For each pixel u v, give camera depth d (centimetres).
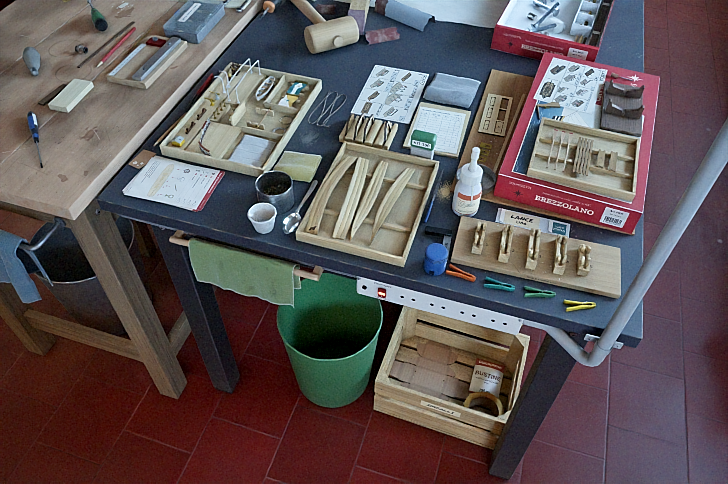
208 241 103.2
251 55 130.8
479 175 92.7
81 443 149.8
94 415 154.8
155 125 114.4
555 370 104.1
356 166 104.4
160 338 140.7
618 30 139.7
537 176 96.8
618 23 141.9
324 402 153.8
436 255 88.1
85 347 168.3
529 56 130.7
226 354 148.0
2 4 298.9
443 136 111.9
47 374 162.5
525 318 88.3
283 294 103.3
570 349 89.8
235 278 104.4
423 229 96.9
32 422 153.3
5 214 202.2
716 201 210.1
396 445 150.5
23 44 129.3
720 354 168.9
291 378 162.6
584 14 138.9
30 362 164.9
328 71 126.9
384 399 150.9
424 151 105.8
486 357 166.5
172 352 148.4
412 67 128.3
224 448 149.5
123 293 121.6
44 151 105.8
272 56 130.6
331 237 95.0
